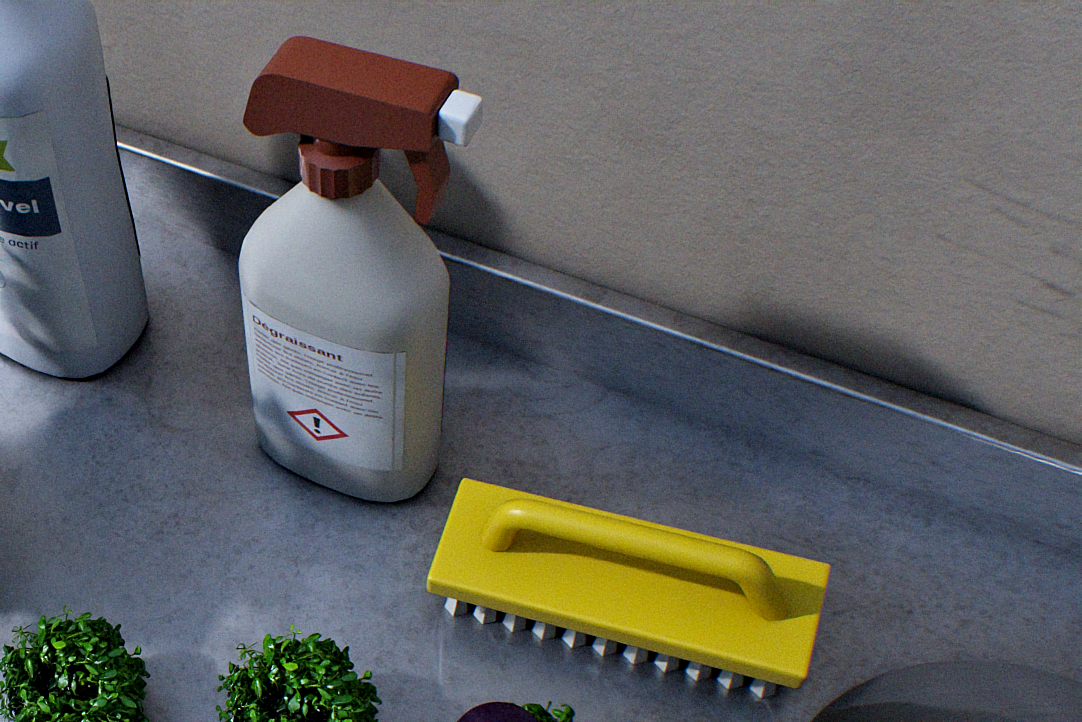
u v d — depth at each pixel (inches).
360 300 28.26
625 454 33.04
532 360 34.57
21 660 30.57
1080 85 23.77
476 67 29.93
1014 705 26.40
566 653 30.98
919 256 27.77
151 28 34.03
